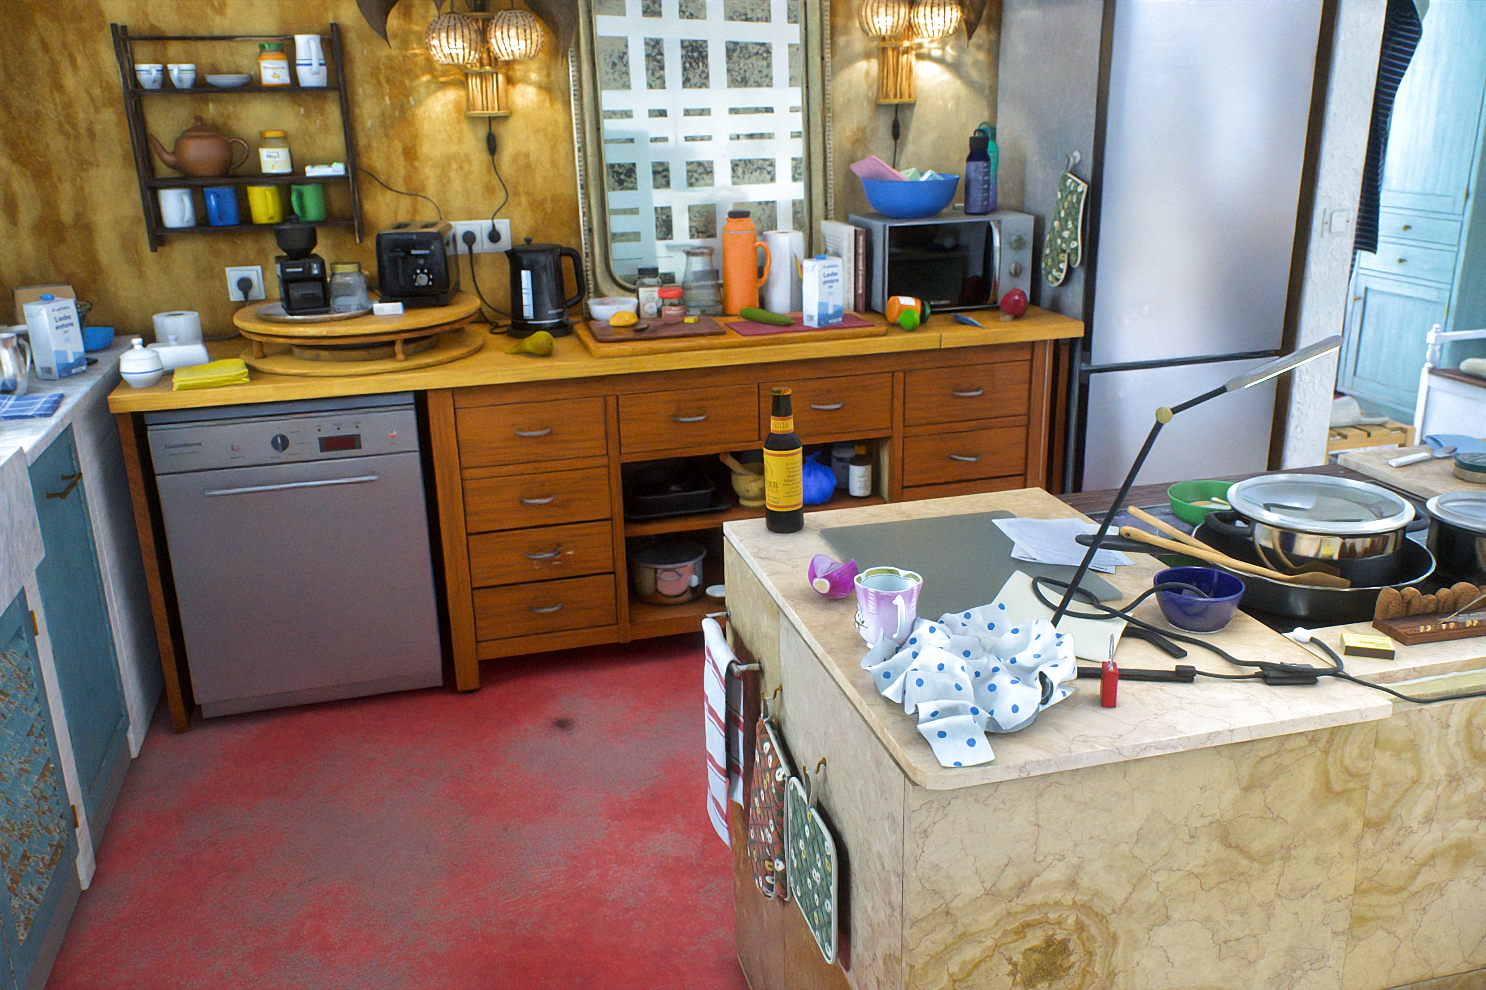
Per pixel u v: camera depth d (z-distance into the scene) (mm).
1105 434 3548
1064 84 3457
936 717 1387
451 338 3346
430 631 3259
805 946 1834
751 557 1925
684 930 2407
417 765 3010
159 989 2295
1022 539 1947
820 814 1687
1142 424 3569
